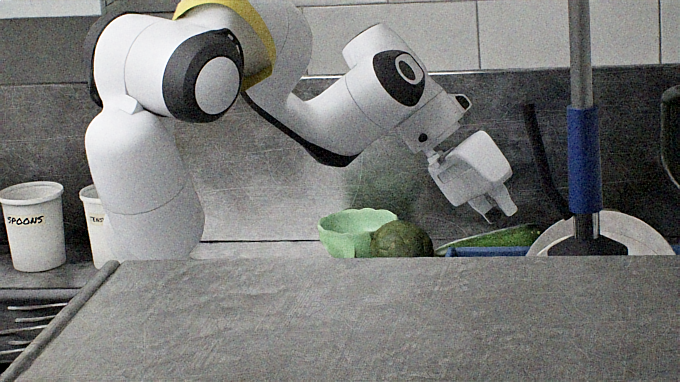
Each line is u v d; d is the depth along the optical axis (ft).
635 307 4.203
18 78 10.463
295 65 7.177
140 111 6.789
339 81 7.816
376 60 7.713
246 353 4.109
